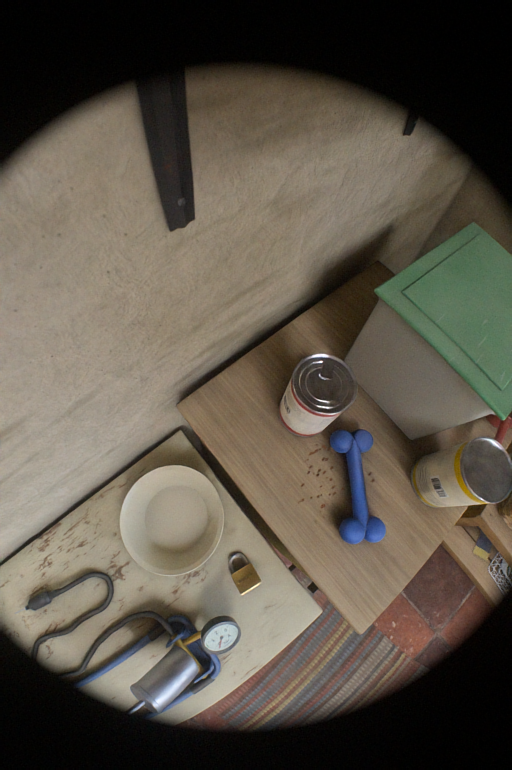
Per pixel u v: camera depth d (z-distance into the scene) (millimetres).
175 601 453
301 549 362
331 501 385
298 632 438
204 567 474
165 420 507
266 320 473
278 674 878
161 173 175
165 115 143
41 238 159
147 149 160
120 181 166
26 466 323
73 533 486
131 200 181
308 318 493
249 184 235
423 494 373
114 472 530
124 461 523
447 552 1031
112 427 399
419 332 285
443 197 588
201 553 452
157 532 489
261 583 466
